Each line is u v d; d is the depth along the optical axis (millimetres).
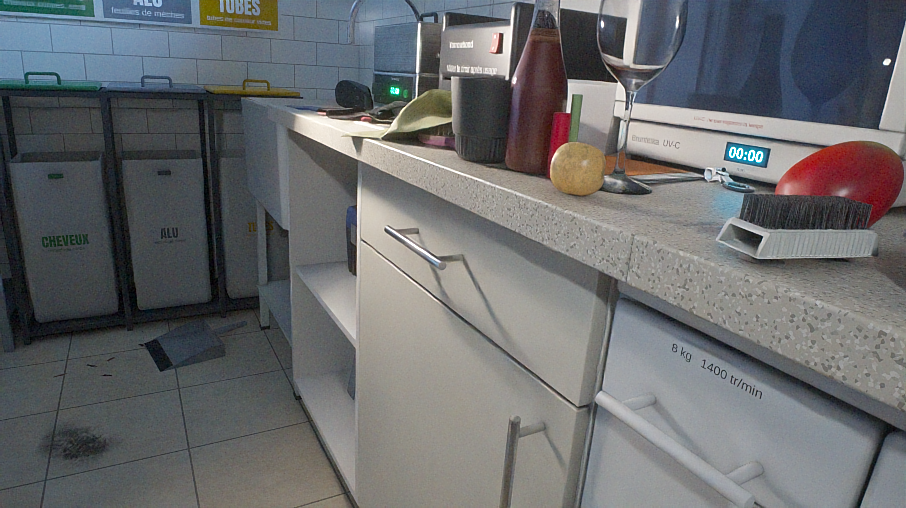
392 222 891
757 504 392
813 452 346
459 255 701
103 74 2132
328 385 1634
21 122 2049
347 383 1652
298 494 1369
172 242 2143
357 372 1121
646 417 467
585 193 505
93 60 2103
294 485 1398
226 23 2277
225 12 2264
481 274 670
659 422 455
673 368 438
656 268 382
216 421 1625
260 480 1406
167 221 2118
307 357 1655
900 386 258
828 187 379
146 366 1885
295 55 2455
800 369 351
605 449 520
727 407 398
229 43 2314
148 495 1326
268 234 2320
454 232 718
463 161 676
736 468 395
